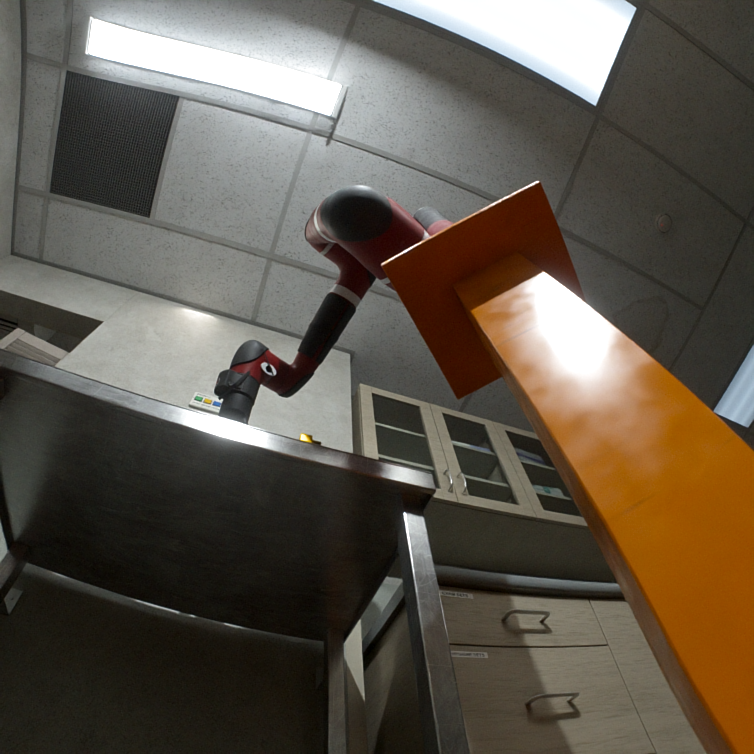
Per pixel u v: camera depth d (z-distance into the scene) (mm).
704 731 160
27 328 1824
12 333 1485
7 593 683
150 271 2076
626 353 333
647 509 226
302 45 1654
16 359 578
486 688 705
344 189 834
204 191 1925
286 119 1806
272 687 818
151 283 2105
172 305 2119
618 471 257
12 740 556
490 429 2197
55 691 629
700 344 2513
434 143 1908
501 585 932
